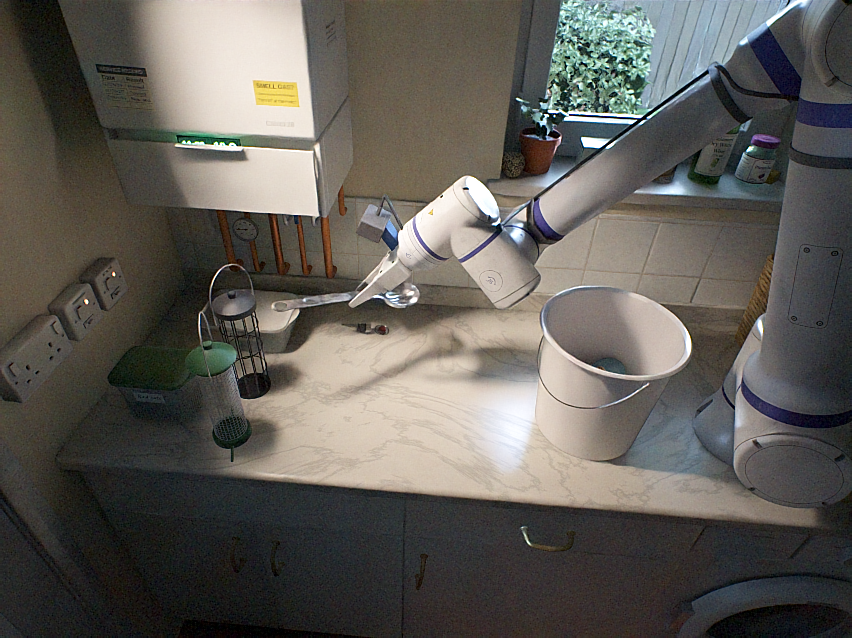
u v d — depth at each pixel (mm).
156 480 1095
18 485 936
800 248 677
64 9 833
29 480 960
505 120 1176
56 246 1003
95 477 1105
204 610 1468
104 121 939
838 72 547
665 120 804
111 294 1124
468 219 888
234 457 1051
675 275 1375
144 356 1094
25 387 910
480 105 1161
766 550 1086
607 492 1016
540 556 1162
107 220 1145
